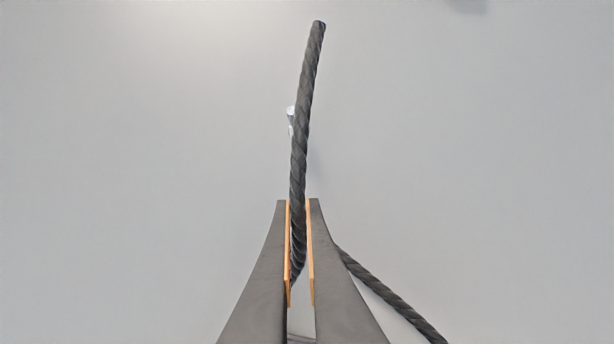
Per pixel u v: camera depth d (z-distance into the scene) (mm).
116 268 271
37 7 340
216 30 313
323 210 266
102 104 307
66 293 271
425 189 261
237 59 304
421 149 269
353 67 291
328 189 269
